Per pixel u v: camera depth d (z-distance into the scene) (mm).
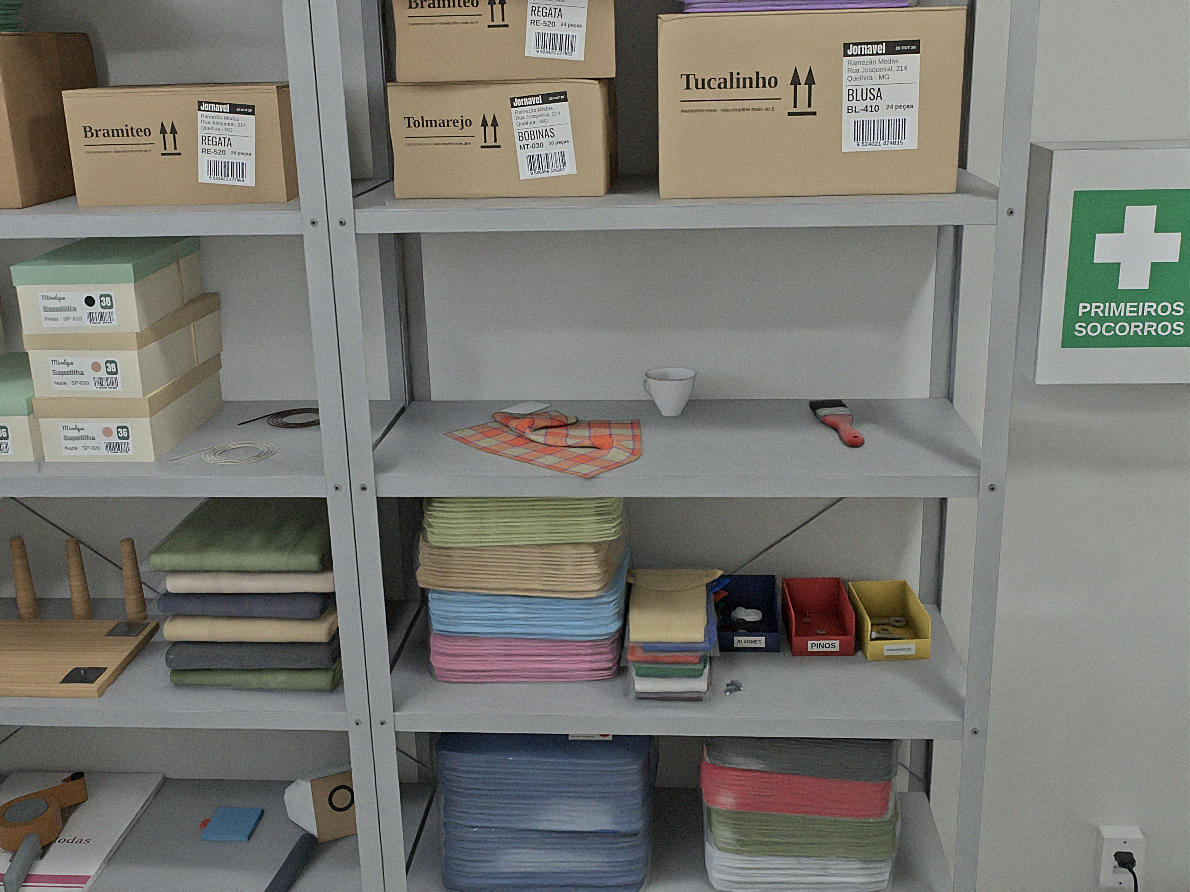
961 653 2345
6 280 2266
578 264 2186
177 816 2412
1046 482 2240
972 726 1924
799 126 1755
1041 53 2035
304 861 2238
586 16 1767
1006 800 2427
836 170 1771
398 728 1998
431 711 1991
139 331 1898
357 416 1849
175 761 2531
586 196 1841
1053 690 2354
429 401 2259
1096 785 2404
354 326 1810
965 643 2339
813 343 2197
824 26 1716
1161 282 1986
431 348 2247
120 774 2534
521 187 1845
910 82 1733
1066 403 2196
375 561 1914
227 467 1934
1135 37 2018
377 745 2006
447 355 2249
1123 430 2203
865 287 2163
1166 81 2034
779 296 2177
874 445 1959
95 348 1917
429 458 1951
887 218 1718
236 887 2205
